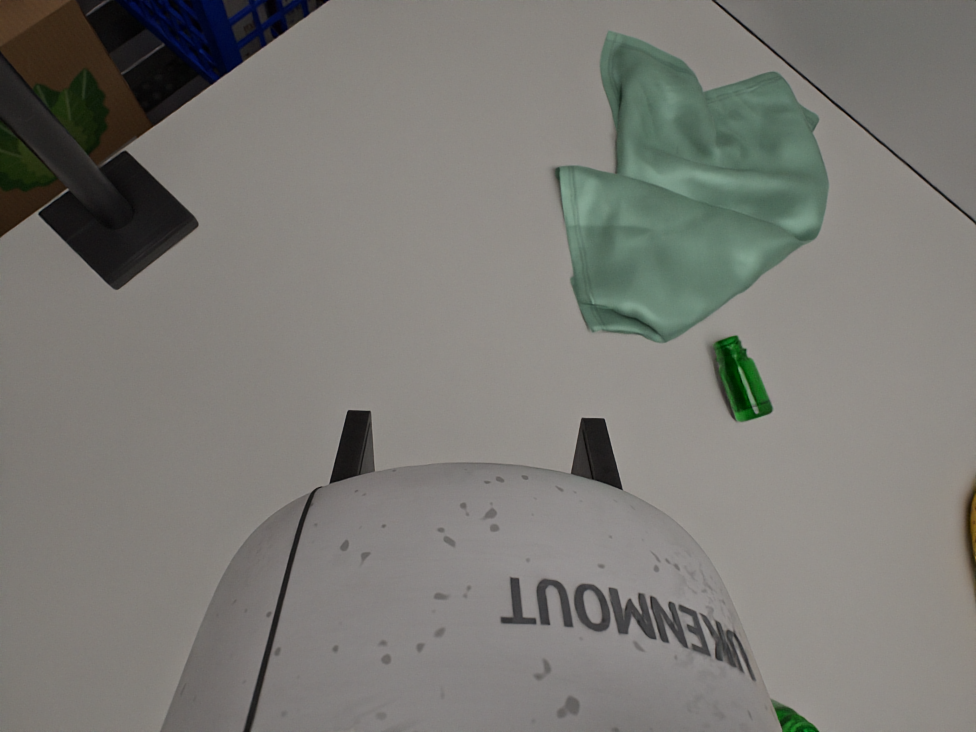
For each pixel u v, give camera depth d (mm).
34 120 266
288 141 398
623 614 68
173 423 347
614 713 59
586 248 403
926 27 386
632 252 393
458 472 84
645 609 70
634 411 383
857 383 407
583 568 72
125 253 355
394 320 378
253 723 60
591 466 107
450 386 372
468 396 372
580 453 116
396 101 415
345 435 109
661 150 429
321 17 423
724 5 468
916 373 415
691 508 373
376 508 78
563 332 390
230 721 61
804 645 361
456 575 69
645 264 390
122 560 327
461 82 425
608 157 425
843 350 412
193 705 66
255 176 389
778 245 400
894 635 370
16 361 344
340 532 76
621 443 377
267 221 383
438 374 373
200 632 78
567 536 75
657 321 382
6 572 319
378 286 382
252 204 384
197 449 345
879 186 448
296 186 391
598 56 445
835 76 447
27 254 359
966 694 366
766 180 410
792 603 366
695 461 380
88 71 707
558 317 392
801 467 388
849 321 418
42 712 306
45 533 325
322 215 388
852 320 418
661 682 63
